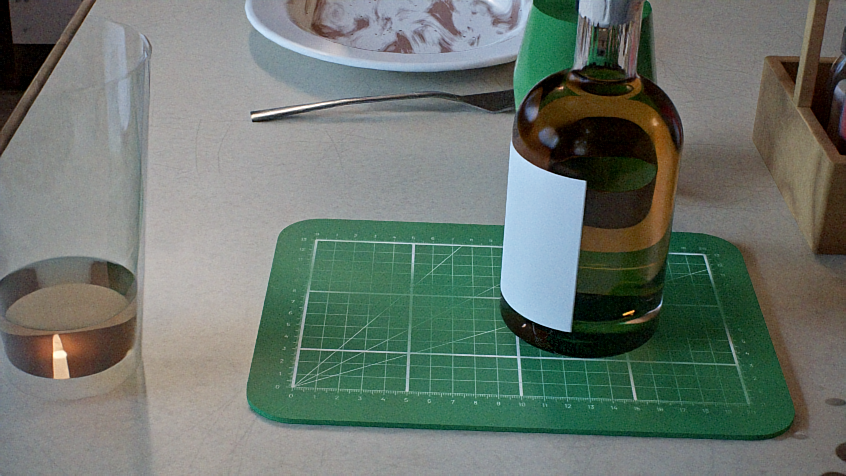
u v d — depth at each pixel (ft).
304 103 2.942
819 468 1.960
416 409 2.033
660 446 1.993
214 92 2.975
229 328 2.213
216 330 2.207
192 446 1.958
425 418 2.016
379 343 2.175
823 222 2.439
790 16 3.481
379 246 2.428
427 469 1.933
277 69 3.089
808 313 2.306
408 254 2.408
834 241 2.458
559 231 2.051
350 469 1.927
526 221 2.086
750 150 2.822
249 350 2.163
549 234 2.062
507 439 1.995
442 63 2.973
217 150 2.742
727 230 2.536
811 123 2.509
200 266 2.370
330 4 3.370
